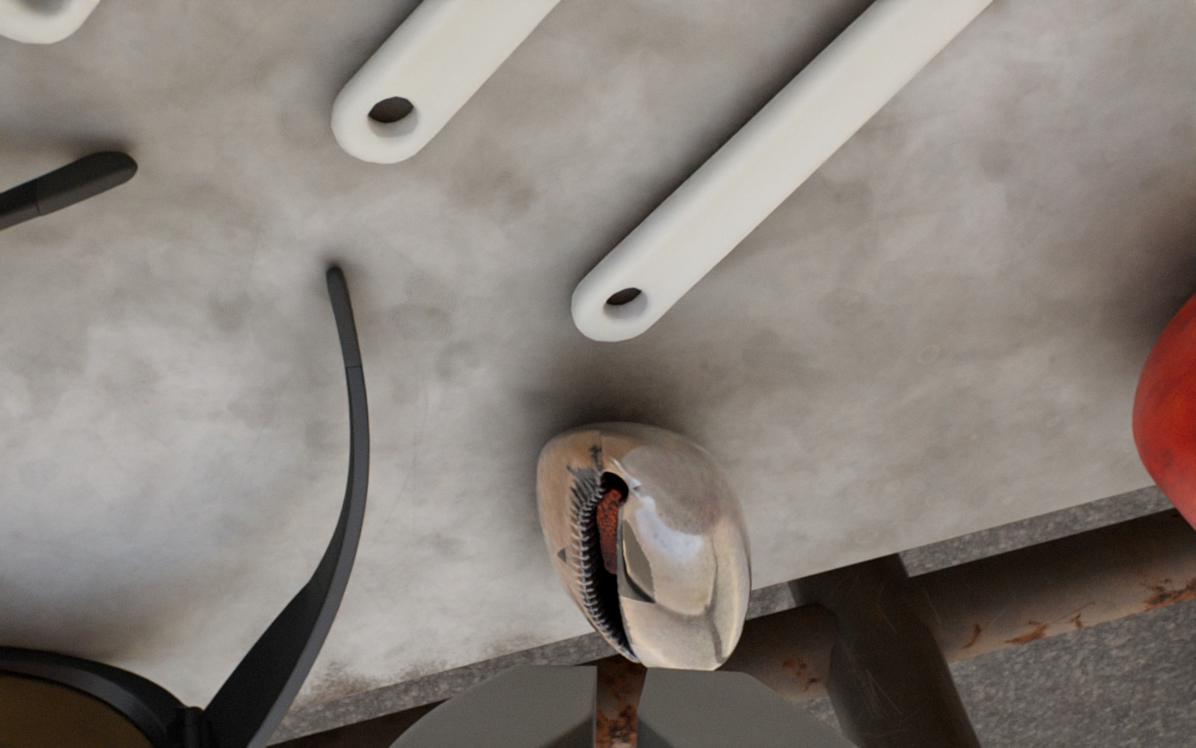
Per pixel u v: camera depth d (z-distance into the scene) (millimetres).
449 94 310
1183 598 700
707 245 347
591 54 319
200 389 355
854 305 377
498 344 364
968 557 1394
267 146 319
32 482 364
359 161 325
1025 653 1504
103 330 340
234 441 367
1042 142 356
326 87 313
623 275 347
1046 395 410
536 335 364
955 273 377
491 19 302
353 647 422
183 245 330
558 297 358
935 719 648
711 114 334
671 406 387
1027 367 402
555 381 374
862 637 678
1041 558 696
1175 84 353
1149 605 699
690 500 354
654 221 342
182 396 356
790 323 377
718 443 398
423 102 310
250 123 315
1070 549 697
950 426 411
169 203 323
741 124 337
